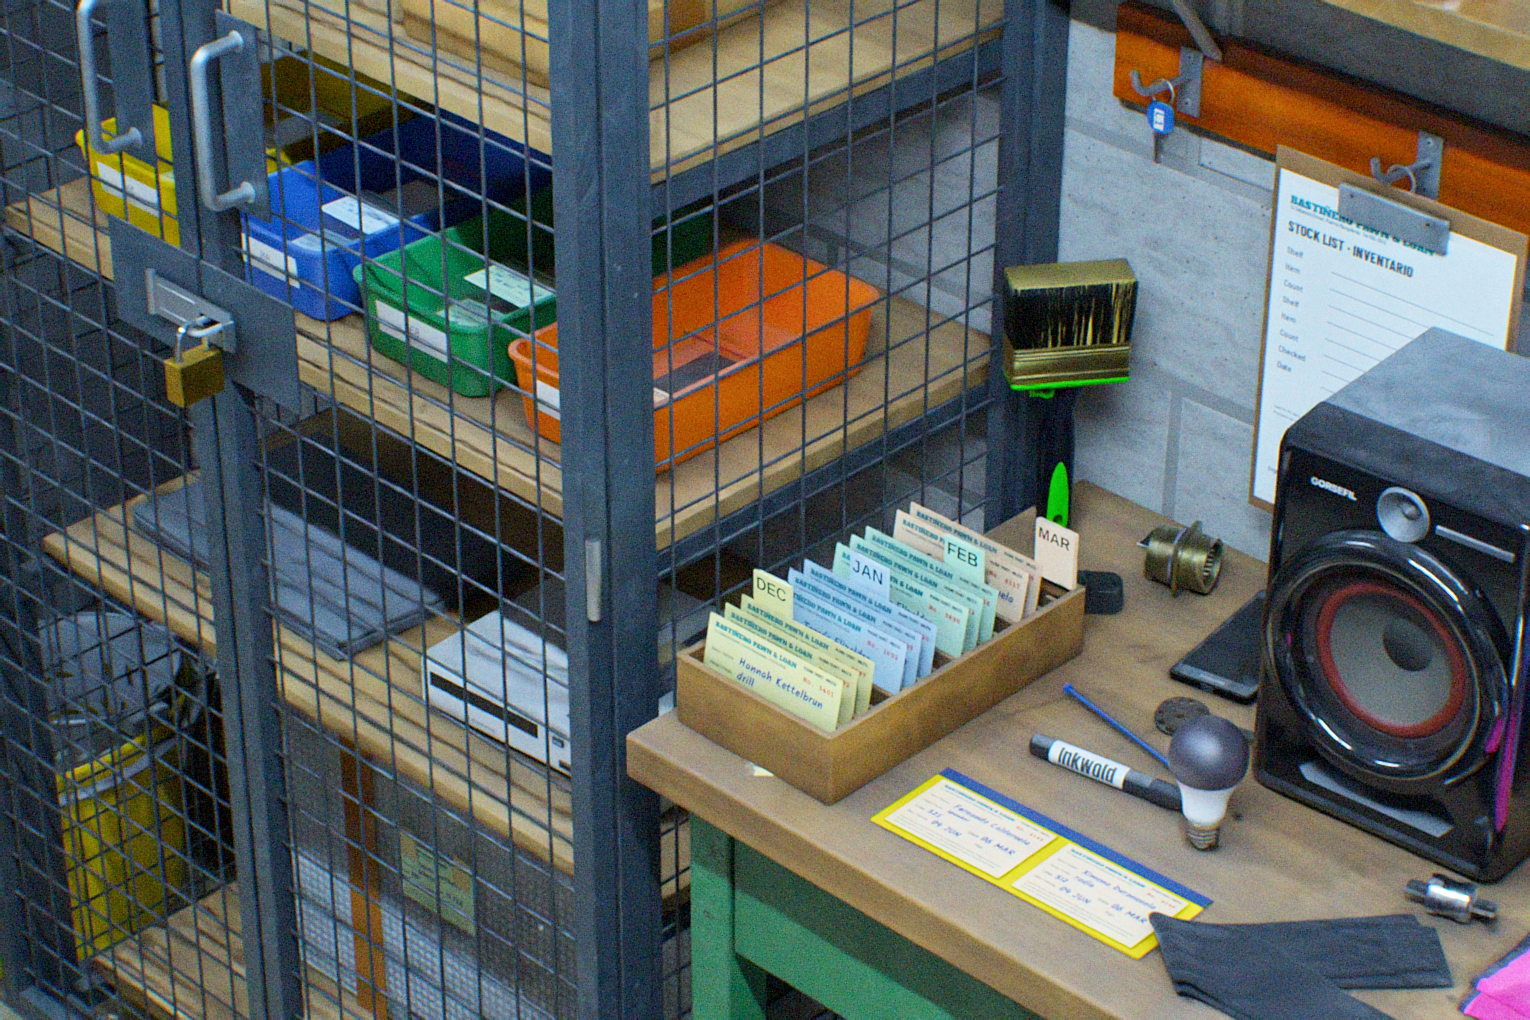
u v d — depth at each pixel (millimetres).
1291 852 2606
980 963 2526
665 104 2598
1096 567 2952
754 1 2880
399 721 3216
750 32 2859
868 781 2678
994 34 2893
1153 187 2910
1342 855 2603
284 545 3439
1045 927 2527
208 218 2899
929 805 2650
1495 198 2638
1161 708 2754
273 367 2905
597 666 2755
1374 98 2685
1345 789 2628
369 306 3032
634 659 2780
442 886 3487
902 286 3170
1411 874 2583
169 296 2968
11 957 3683
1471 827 2553
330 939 3686
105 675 3647
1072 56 2920
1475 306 2637
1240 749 2550
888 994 2685
